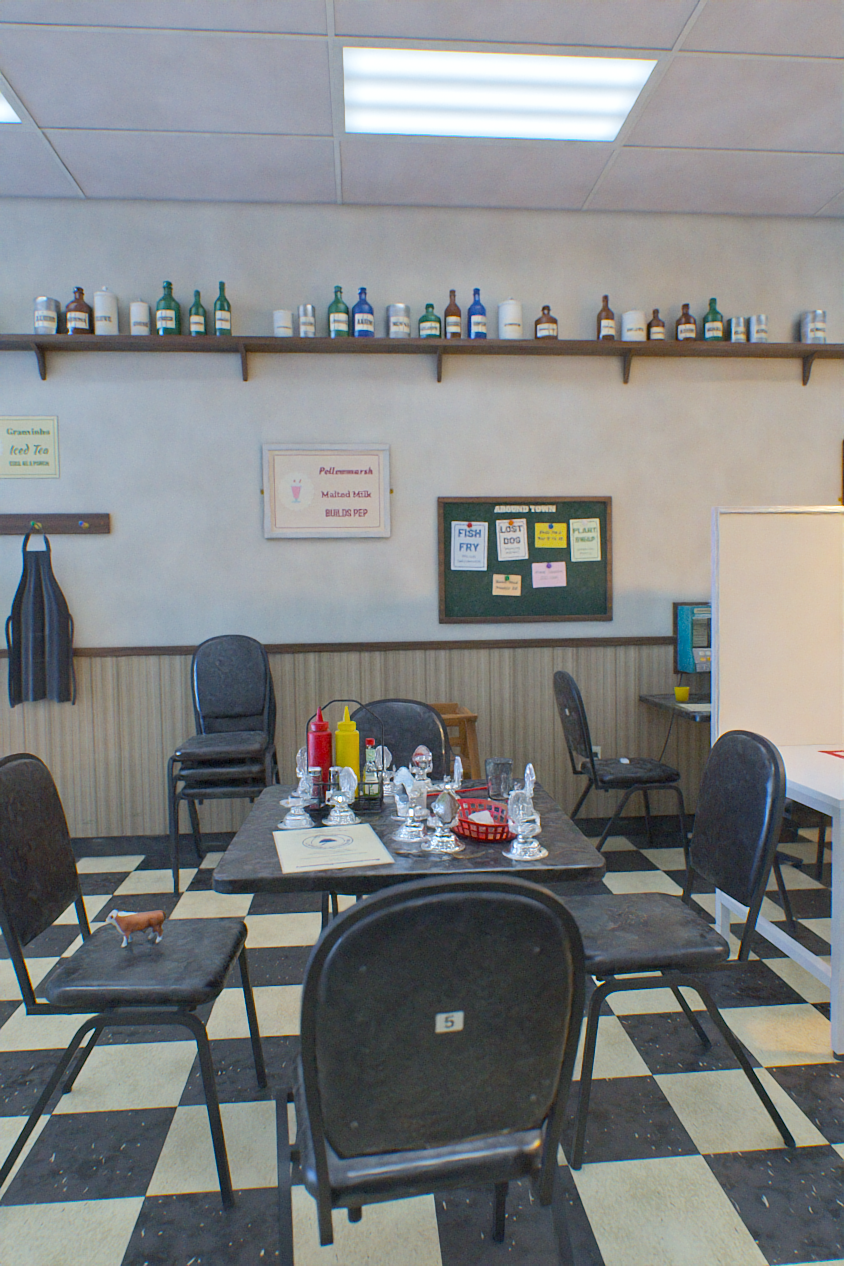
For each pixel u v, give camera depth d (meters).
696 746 4.224
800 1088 2.034
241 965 2.059
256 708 3.812
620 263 4.082
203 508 3.963
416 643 4.064
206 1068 1.648
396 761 2.714
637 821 4.215
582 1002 1.059
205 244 3.908
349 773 1.878
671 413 4.139
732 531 2.796
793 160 3.602
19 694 3.877
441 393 4.035
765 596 2.820
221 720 3.830
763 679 2.833
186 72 2.942
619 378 4.108
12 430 3.868
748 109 3.218
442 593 4.062
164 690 3.982
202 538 3.968
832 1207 1.636
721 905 2.804
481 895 0.984
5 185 3.710
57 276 3.857
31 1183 1.739
